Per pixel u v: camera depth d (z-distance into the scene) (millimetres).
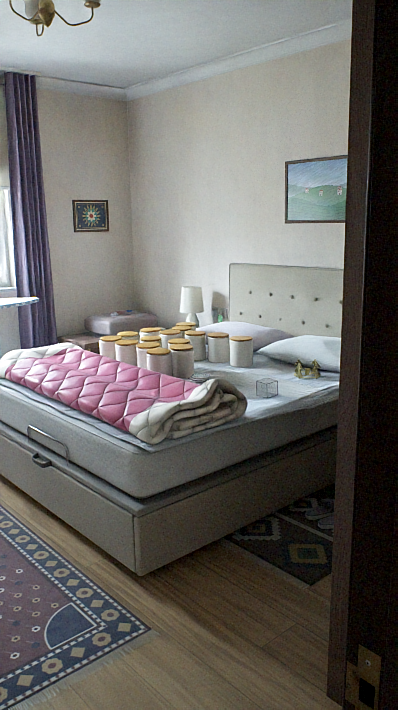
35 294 4876
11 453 3190
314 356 3422
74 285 5309
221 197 4655
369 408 505
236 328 4044
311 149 3946
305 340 3620
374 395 499
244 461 2766
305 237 4103
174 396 2704
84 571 2511
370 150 476
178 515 2457
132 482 2359
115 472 2442
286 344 3615
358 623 552
